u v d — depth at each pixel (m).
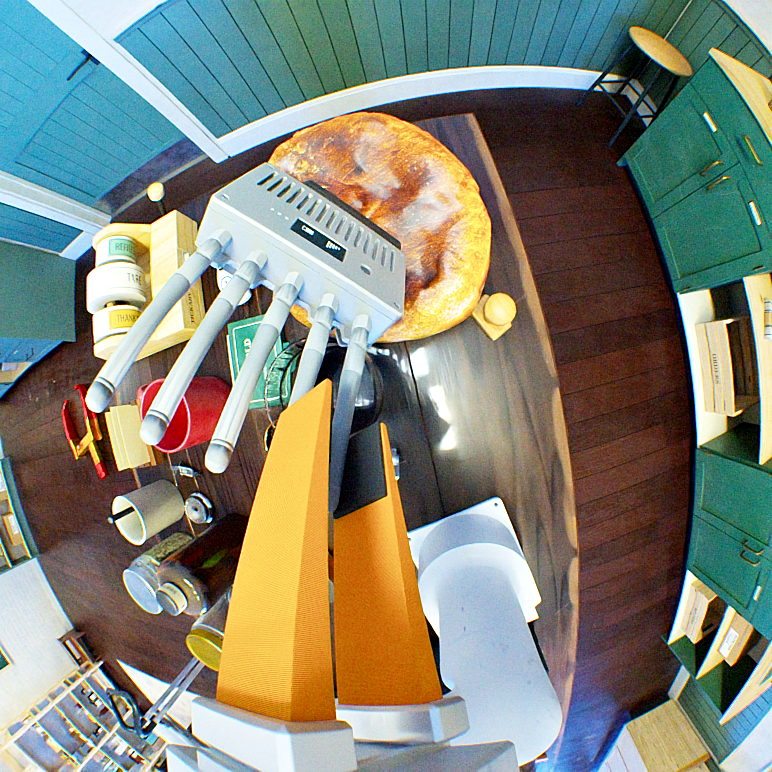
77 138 0.705
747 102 0.280
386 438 0.119
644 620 1.226
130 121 0.844
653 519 1.215
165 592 0.229
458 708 0.052
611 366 1.217
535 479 0.361
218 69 0.757
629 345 1.205
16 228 0.786
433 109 1.233
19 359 1.199
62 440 1.514
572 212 1.204
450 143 0.354
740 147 0.426
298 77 0.960
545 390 0.357
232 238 0.137
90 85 0.488
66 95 0.432
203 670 1.495
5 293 0.844
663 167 0.866
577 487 1.247
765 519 0.600
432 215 0.249
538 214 1.218
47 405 1.525
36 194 0.757
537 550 0.364
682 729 0.698
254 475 0.391
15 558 1.385
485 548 0.294
